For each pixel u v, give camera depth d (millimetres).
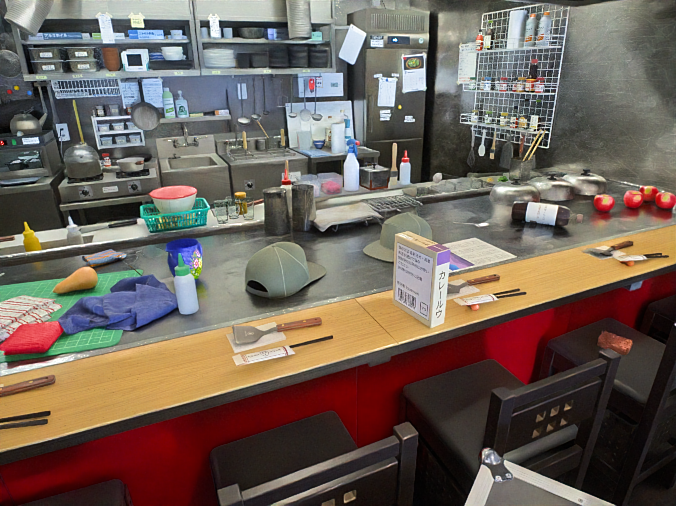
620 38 2267
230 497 679
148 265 1427
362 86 3693
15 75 2654
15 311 1087
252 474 1024
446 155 3842
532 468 1062
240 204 1898
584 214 1878
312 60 3356
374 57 3574
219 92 3461
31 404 807
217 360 935
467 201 2090
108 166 3123
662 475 1554
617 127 2373
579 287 1227
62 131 3089
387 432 1414
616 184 2386
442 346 1375
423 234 1482
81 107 3112
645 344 1487
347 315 1105
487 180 2450
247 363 884
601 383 1032
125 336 1032
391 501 857
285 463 1051
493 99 3205
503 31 3000
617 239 1578
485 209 1963
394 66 3673
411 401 1277
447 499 1172
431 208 1988
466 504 733
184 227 1754
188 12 2893
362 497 814
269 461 1058
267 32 3319
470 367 1397
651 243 1536
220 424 1132
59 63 2699
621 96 2321
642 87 2209
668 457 1425
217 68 3126
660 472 1618
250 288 1227
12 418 754
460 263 1406
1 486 946
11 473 946
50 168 2797
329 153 3473
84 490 984
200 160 3437
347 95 3993
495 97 3183
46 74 2668
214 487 1152
